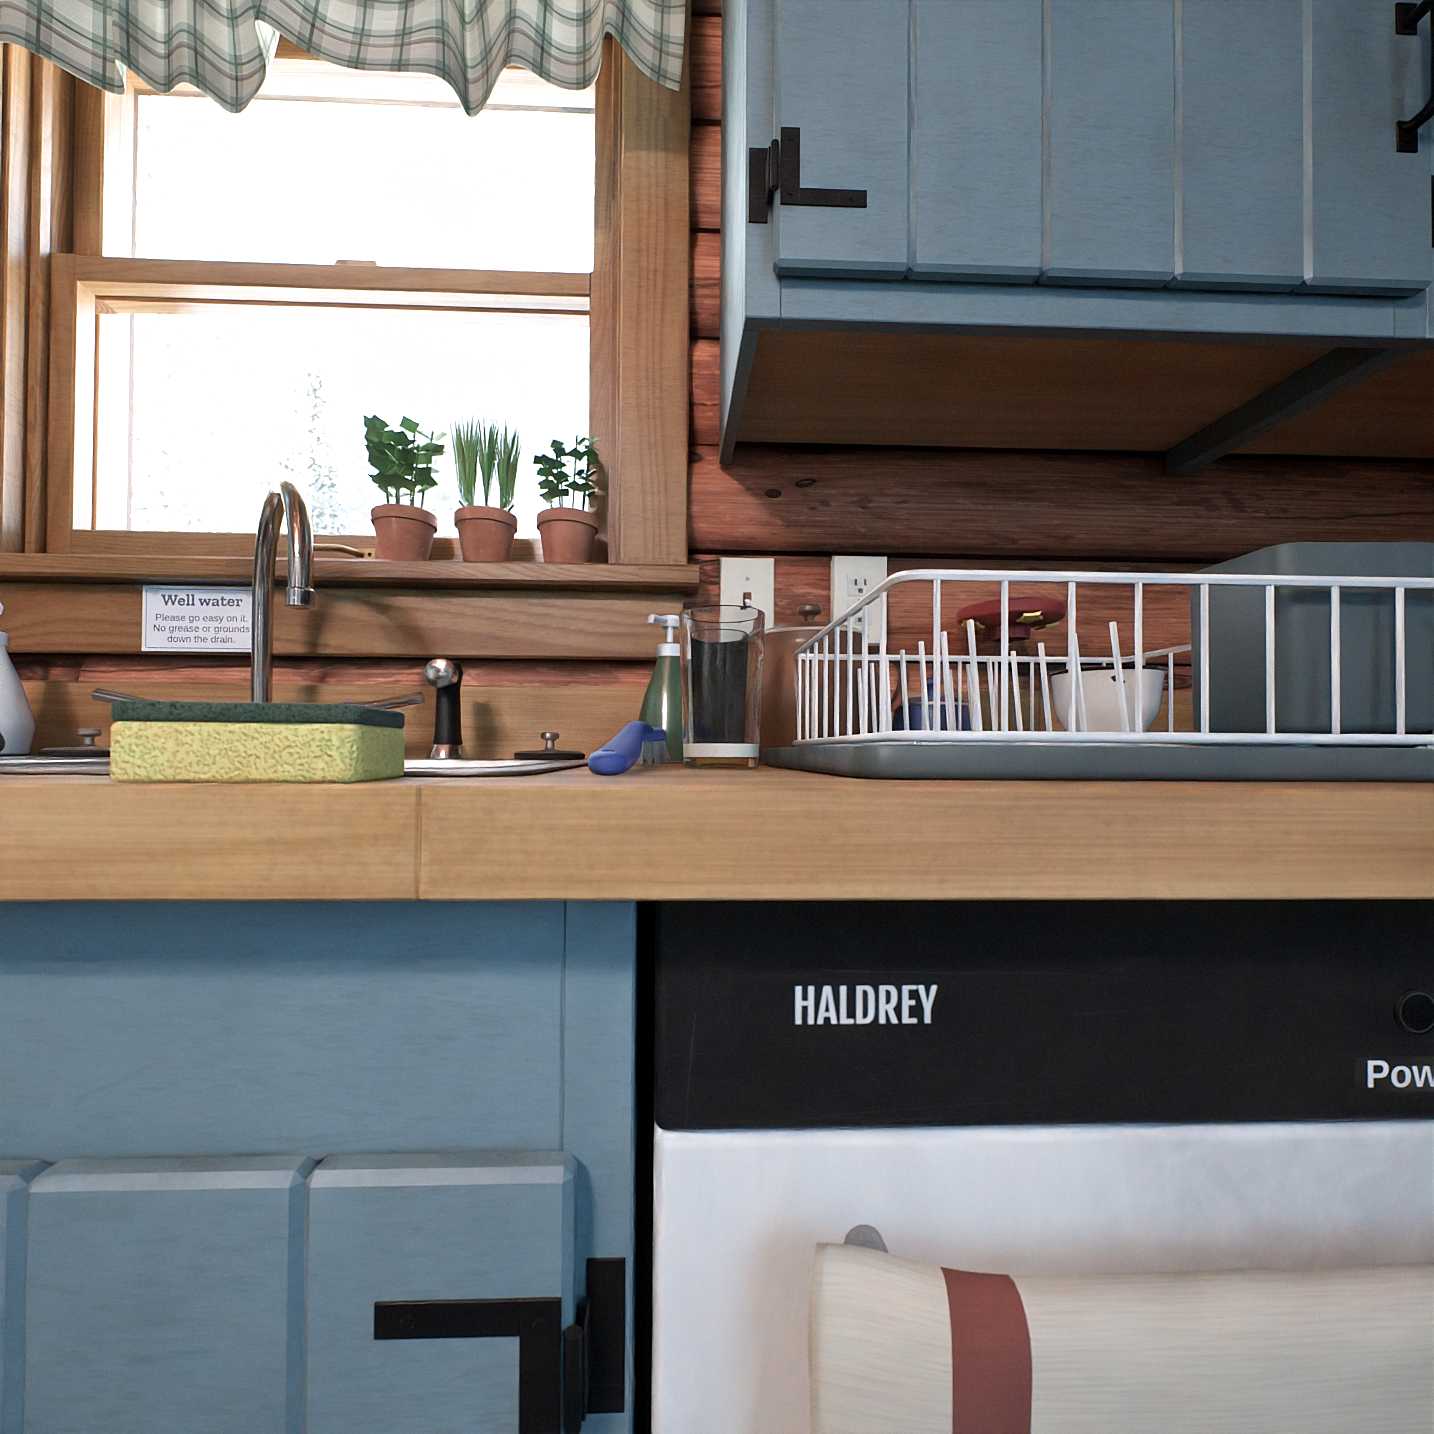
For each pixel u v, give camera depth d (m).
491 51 0.830
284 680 0.891
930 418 0.841
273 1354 0.271
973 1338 0.249
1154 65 0.594
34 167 0.908
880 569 0.895
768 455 0.928
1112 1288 0.262
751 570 0.907
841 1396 0.256
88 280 0.931
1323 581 0.368
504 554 0.881
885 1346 0.254
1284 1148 0.312
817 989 0.302
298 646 0.867
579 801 0.255
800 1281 0.303
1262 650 0.393
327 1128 0.294
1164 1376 0.249
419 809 0.254
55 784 0.249
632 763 0.405
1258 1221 0.311
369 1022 0.295
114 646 0.858
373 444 0.848
